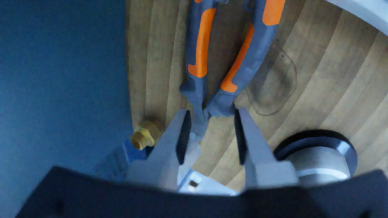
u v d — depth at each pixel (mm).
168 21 145
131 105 252
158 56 174
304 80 110
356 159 97
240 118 75
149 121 225
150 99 218
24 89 92
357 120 94
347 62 83
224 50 134
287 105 127
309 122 122
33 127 110
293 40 100
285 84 120
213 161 216
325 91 103
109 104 209
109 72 186
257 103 142
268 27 84
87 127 184
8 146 84
